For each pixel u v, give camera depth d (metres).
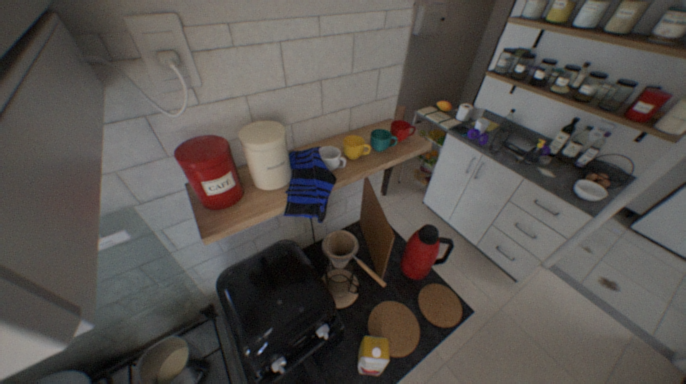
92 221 0.217
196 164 0.466
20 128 0.179
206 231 0.515
